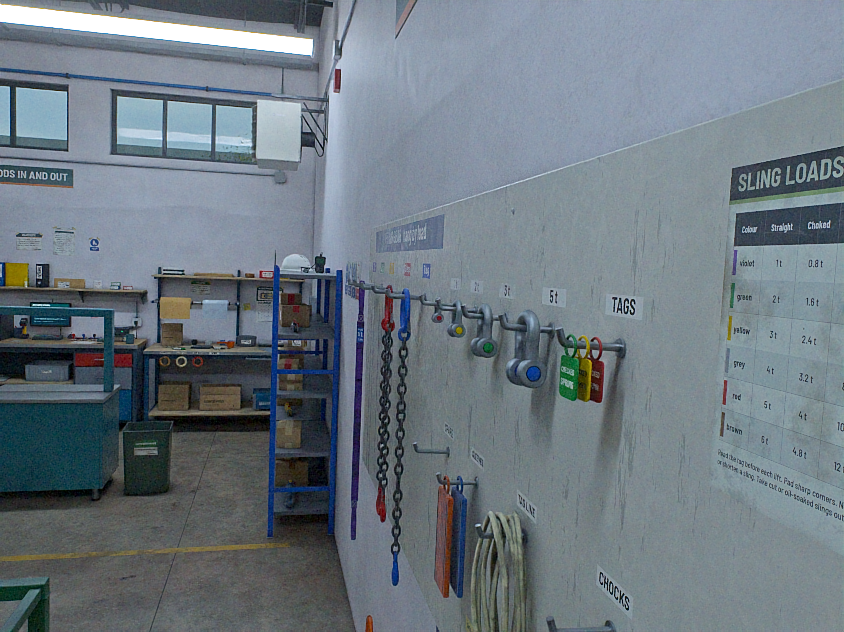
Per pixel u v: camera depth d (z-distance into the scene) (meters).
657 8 0.811
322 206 6.381
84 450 4.856
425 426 1.763
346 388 3.999
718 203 0.622
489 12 1.459
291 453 4.433
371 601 2.863
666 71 0.789
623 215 0.791
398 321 2.175
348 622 3.405
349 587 3.619
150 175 7.198
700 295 0.645
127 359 6.773
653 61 0.817
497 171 1.380
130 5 7.022
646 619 0.722
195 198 7.316
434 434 1.665
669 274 0.696
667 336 0.697
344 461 4.007
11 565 3.868
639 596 0.736
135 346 6.775
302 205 7.570
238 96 7.327
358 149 3.711
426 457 1.743
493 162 1.407
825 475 0.494
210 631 3.271
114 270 7.197
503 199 1.206
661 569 0.697
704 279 0.639
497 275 1.228
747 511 0.574
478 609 1.122
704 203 0.642
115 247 7.181
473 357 1.361
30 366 6.679
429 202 1.978
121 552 4.093
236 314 7.510
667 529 0.688
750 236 0.578
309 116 7.507
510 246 1.165
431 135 1.975
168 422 5.383
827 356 0.495
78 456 4.851
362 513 3.199
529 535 1.048
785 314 0.537
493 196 1.262
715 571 0.613
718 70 0.696
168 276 6.981
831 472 0.489
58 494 5.027
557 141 1.089
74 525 4.470
